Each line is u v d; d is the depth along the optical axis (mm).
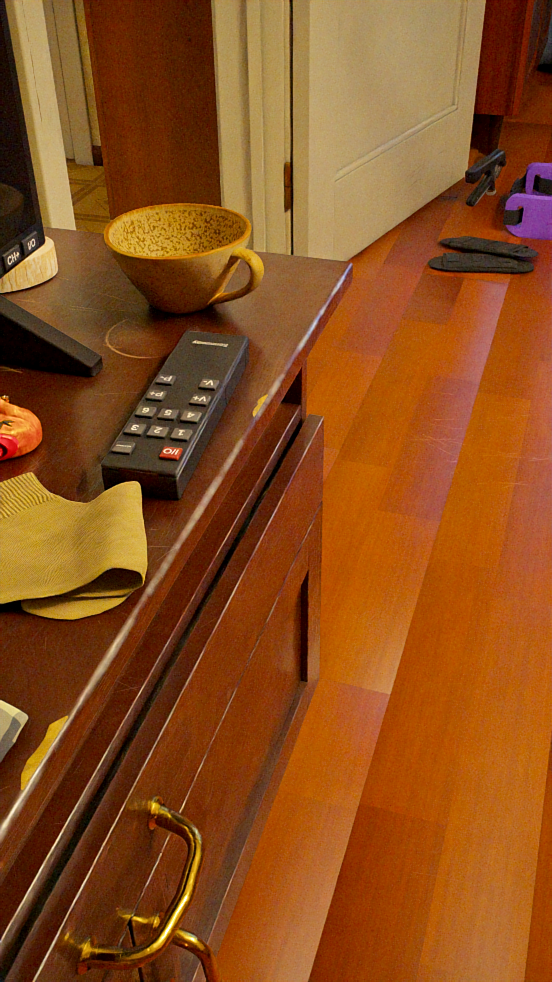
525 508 1518
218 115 2000
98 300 741
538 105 3343
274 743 963
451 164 2632
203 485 545
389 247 2363
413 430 1703
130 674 608
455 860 1029
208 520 542
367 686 1227
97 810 548
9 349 654
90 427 596
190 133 2148
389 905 989
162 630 639
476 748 1147
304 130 1950
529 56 2779
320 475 911
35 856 506
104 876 539
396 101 2261
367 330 2012
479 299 2122
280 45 1869
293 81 1906
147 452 539
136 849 584
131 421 565
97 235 847
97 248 823
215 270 682
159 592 486
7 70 629
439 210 2557
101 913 545
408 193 2454
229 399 618
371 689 1223
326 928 971
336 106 2006
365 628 1311
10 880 496
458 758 1135
